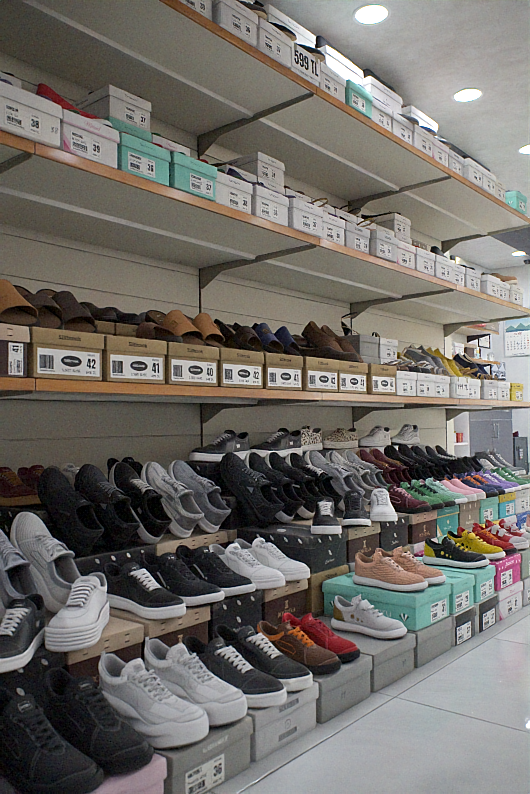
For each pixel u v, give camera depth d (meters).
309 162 3.441
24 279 2.429
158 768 1.185
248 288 3.341
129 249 2.739
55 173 1.911
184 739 1.226
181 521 2.115
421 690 1.753
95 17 2.199
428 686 1.779
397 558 2.103
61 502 1.879
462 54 3.354
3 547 1.622
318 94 2.715
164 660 1.418
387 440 3.626
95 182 1.986
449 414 4.905
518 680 1.811
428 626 1.964
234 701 1.322
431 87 3.680
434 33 3.170
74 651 1.446
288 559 2.058
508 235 6.056
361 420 4.071
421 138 3.368
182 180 2.122
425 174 3.630
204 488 2.234
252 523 2.389
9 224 2.381
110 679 1.333
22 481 2.222
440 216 4.372
